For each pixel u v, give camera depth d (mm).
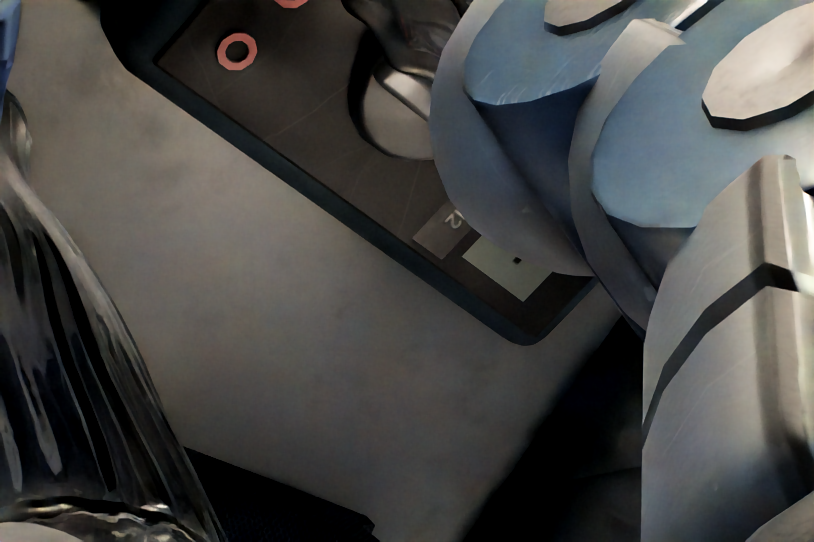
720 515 72
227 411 568
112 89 493
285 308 553
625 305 109
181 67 457
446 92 125
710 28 100
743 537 72
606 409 621
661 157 93
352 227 508
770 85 91
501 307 535
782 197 83
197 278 536
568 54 111
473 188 124
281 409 574
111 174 508
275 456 584
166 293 536
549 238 123
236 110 469
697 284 83
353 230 513
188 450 568
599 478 615
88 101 493
